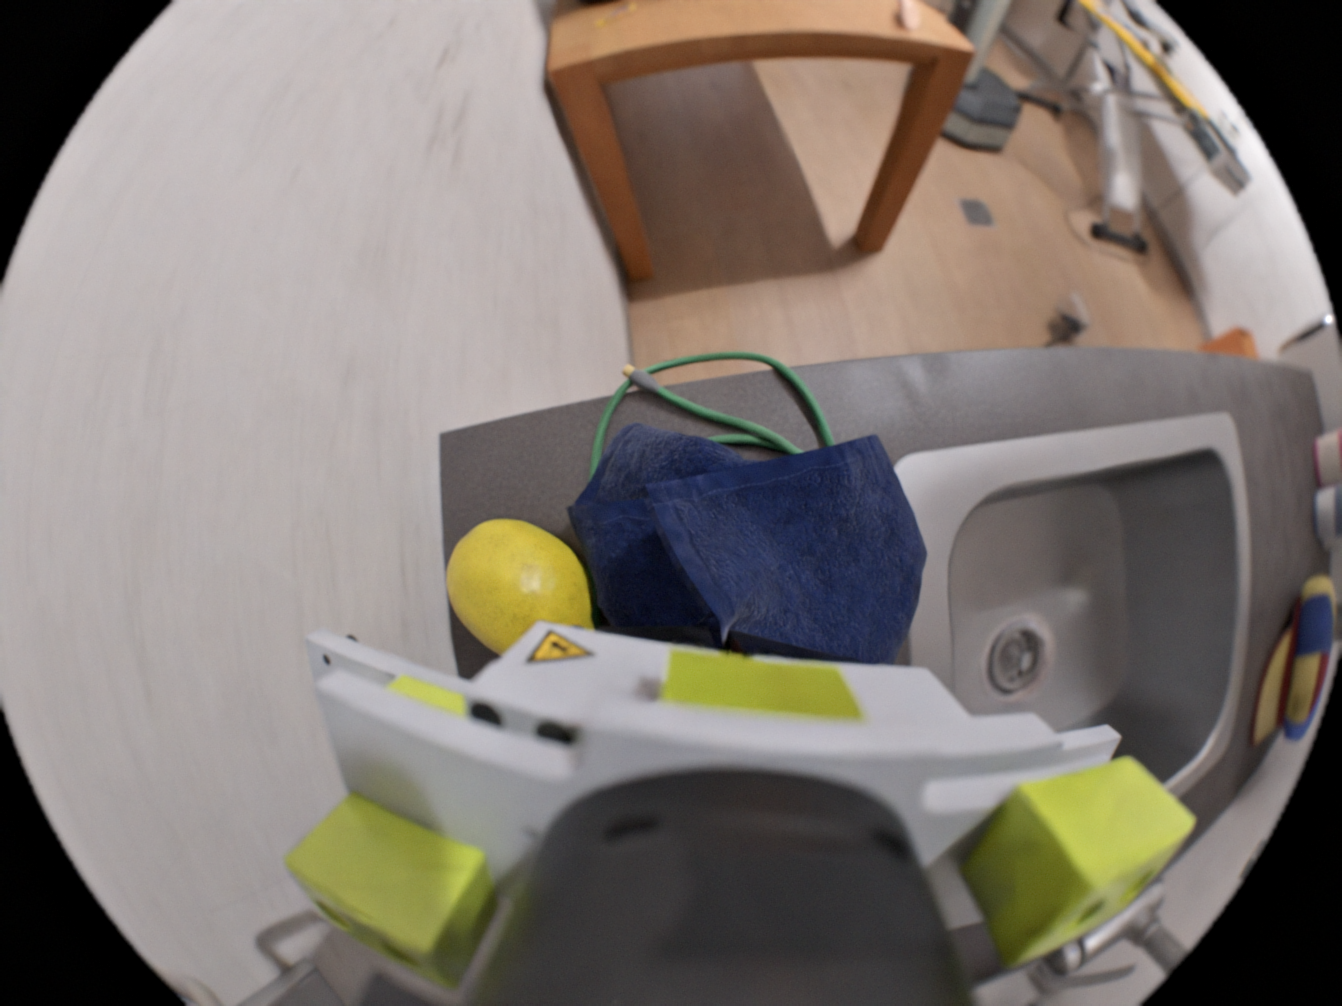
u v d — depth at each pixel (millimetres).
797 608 163
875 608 169
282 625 135
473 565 188
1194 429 179
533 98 511
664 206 1278
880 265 1137
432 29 219
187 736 75
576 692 60
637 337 1233
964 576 378
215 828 68
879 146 1182
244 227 112
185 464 97
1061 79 917
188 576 94
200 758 76
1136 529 310
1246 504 153
